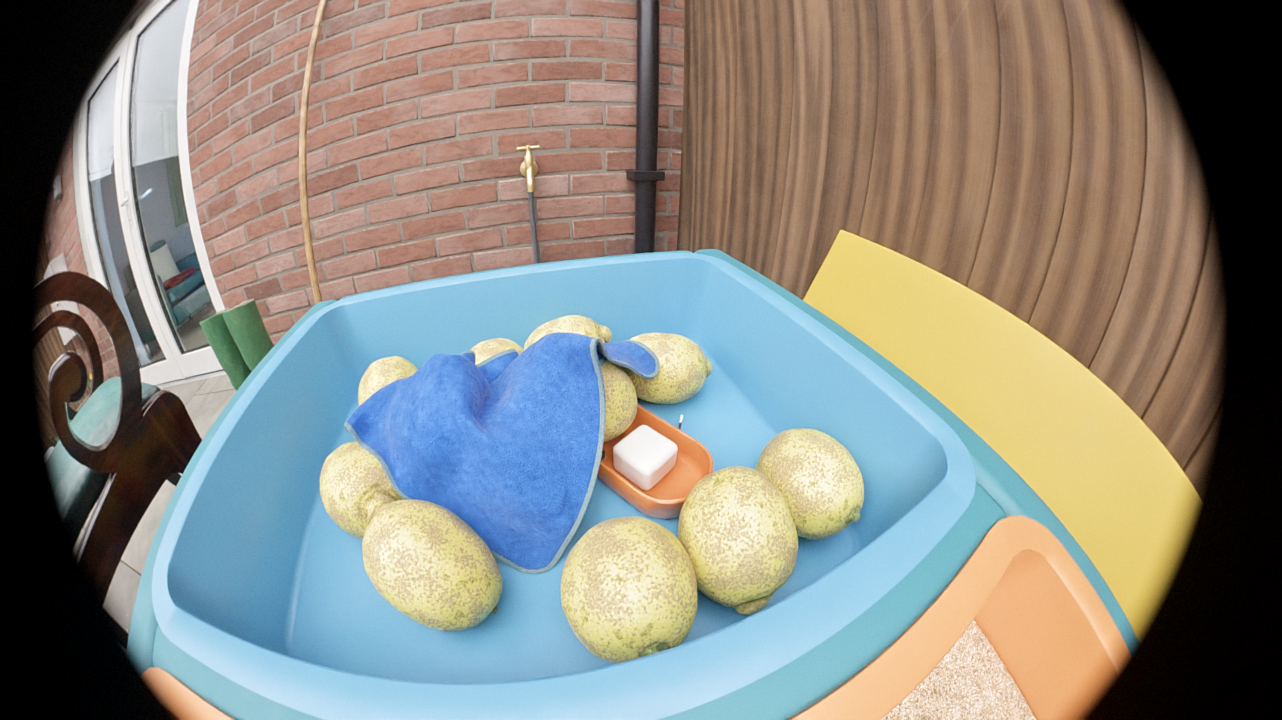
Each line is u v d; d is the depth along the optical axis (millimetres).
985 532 82
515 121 830
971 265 289
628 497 231
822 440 198
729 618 158
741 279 332
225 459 104
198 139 346
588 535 158
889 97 327
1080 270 130
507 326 366
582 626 114
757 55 565
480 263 1018
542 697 57
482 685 57
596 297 382
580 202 1021
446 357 212
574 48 756
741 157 736
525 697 56
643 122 869
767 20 484
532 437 204
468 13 598
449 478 191
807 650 65
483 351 295
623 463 246
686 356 306
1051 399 163
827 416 229
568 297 371
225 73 294
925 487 133
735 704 56
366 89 613
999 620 60
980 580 62
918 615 65
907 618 65
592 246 1109
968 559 74
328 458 173
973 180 252
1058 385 157
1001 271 243
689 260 390
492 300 345
